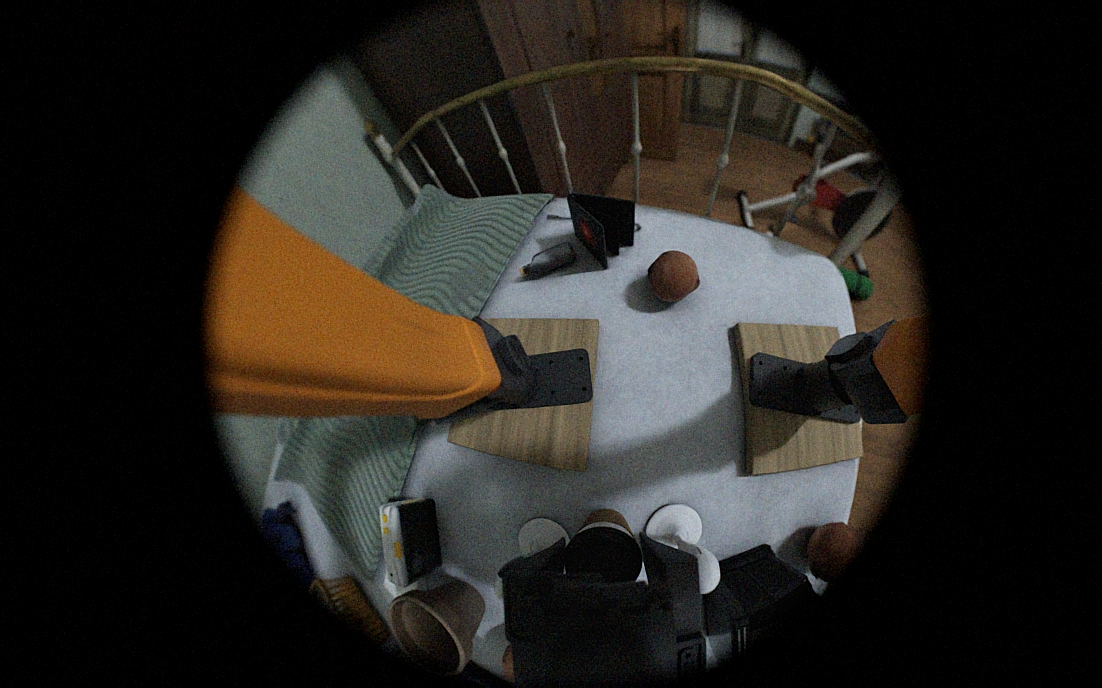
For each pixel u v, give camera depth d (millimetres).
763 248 327
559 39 413
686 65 187
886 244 785
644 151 1574
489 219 478
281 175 298
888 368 75
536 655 51
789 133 1374
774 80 142
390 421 306
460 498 258
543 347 315
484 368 134
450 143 478
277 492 305
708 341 285
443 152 630
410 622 123
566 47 453
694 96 1611
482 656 136
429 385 89
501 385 148
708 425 242
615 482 238
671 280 270
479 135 538
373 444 294
